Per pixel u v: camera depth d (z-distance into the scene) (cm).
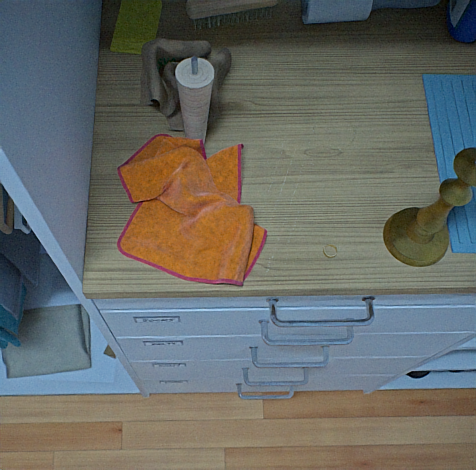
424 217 60.7
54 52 52.8
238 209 62.0
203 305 72.1
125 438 144.7
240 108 73.6
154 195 66.0
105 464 142.2
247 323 80.8
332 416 147.3
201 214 63.2
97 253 65.4
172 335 86.5
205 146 71.2
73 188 60.2
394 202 68.3
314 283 64.1
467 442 145.0
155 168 65.5
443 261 65.3
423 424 146.7
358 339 91.2
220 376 120.9
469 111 72.9
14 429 145.3
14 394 140.4
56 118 53.2
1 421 146.1
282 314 76.7
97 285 63.8
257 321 79.8
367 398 149.1
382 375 123.4
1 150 38.2
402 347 97.4
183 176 63.3
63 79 56.3
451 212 67.4
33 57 45.9
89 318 147.5
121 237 65.8
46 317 146.5
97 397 148.7
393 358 106.1
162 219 66.8
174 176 64.0
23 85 43.1
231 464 142.4
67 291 151.1
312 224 67.1
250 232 63.5
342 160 70.6
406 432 145.8
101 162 70.2
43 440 144.3
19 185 42.6
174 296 65.4
